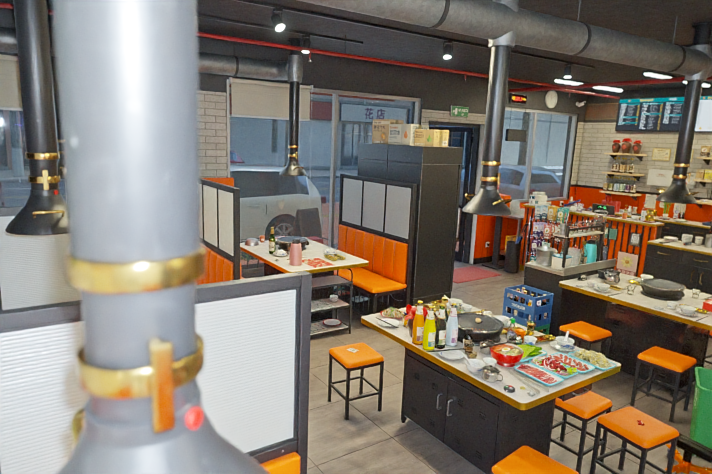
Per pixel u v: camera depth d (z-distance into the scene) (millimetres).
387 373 4472
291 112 5462
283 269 4932
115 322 440
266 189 8571
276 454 1802
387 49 5770
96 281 423
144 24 397
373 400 4002
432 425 3432
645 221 6628
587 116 9551
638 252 6713
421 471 3168
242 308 1646
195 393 507
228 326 1631
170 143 426
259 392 1738
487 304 6489
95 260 425
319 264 5125
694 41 4096
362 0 2362
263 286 1654
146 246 428
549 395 2649
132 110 404
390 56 6250
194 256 462
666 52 3723
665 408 4058
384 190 5899
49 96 2054
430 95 7408
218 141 5793
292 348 1781
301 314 1750
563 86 7074
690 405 4122
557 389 2697
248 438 1746
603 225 5141
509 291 4994
